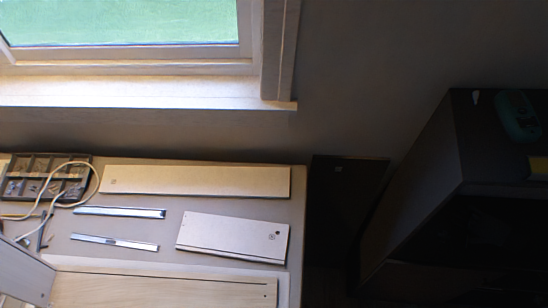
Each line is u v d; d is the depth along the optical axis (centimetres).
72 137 128.5
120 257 114.1
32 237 121.2
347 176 123.0
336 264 175.5
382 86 89.5
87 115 113.6
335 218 144.2
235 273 107.0
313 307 173.6
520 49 75.7
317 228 152.1
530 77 81.5
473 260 116.2
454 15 71.1
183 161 125.6
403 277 131.2
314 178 126.4
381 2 70.7
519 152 76.3
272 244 107.8
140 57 105.4
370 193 128.4
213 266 109.0
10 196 125.4
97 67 107.1
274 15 75.4
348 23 75.7
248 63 98.6
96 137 126.5
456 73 83.2
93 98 106.6
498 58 78.3
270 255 106.5
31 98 109.9
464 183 76.2
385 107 95.7
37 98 109.6
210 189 118.0
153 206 119.9
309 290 177.0
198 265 109.5
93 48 104.6
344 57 83.4
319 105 98.3
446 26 73.4
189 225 113.8
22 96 110.8
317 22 76.4
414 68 83.5
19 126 126.5
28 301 100.2
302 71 88.6
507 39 74.1
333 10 73.5
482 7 69.0
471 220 120.1
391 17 73.2
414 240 121.2
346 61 84.3
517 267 113.7
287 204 114.0
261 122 105.7
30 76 113.9
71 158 130.2
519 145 76.9
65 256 116.5
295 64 87.0
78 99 107.2
